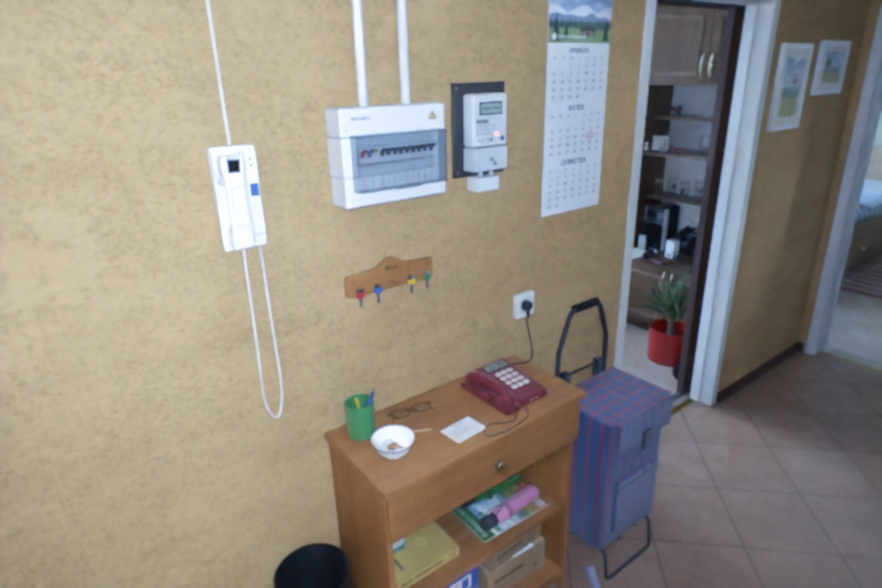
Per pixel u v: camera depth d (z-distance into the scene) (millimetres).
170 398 1284
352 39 1324
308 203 1364
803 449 2714
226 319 1315
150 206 1157
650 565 2100
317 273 1427
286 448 1507
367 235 1487
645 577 2051
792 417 2963
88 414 1189
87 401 1181
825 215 3369
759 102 2542
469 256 1727
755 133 2593
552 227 1923
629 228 2188
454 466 1467
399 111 1367
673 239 3891
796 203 3081
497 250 1793
